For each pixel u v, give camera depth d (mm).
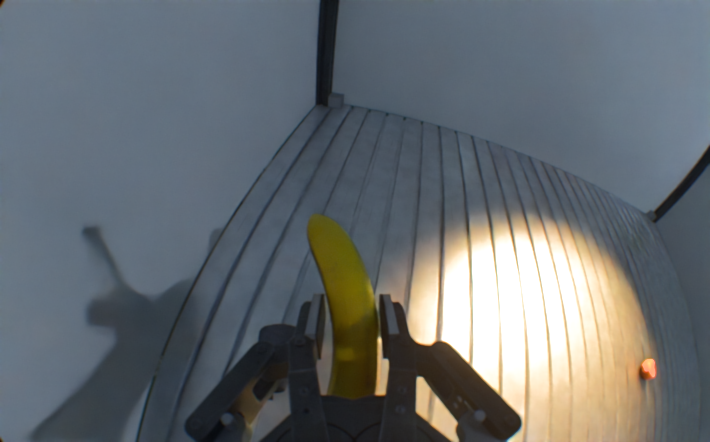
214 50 230
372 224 439
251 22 271
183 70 197
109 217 154
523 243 465
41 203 73
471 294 386
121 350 167
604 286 423
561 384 286
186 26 168
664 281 469
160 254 239
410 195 498
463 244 440
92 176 125
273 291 336
